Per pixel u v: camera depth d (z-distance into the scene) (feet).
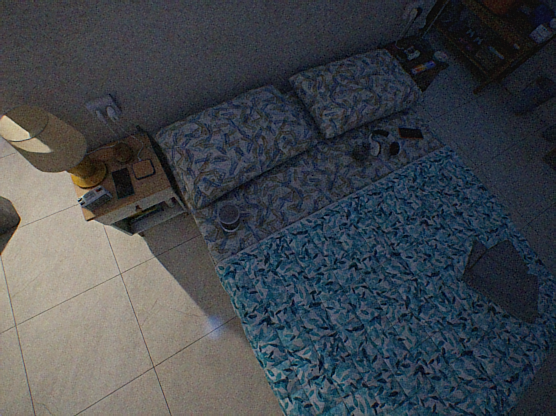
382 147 4.416
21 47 2.294
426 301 3.434
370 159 4.283
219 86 3.921
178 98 3.714
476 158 6.784
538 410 4.670
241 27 3.244
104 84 2.974
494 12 6.582
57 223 4.967
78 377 4.106
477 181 4.365
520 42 6.370
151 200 3.778
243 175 3.468
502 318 3.469
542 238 6.072
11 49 2.270
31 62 2.429
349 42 4.612
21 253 4.697
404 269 3.568
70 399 3.992
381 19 4.515
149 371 4.240
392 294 3.428
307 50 4.231
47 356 4.164
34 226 4.899
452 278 3.607
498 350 3.270
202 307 4.693
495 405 2.964
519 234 4.121
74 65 2.640
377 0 4.061
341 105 3.957
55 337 4.273
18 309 4.364
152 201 3.819
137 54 2.871
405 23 4.990
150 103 3.538
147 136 3.833
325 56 4.607
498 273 3.685
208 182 3.277
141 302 4.613
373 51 4.555
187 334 4.503
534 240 6.026
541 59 7.098
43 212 5.016
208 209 3.644
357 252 3.618
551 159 7.060
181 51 3.109
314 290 3.364
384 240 3.722
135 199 3.446
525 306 3.399
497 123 7.372
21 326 4.278
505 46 7.648
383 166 4.270
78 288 4.585
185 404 4.129
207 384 4.262
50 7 2.163
